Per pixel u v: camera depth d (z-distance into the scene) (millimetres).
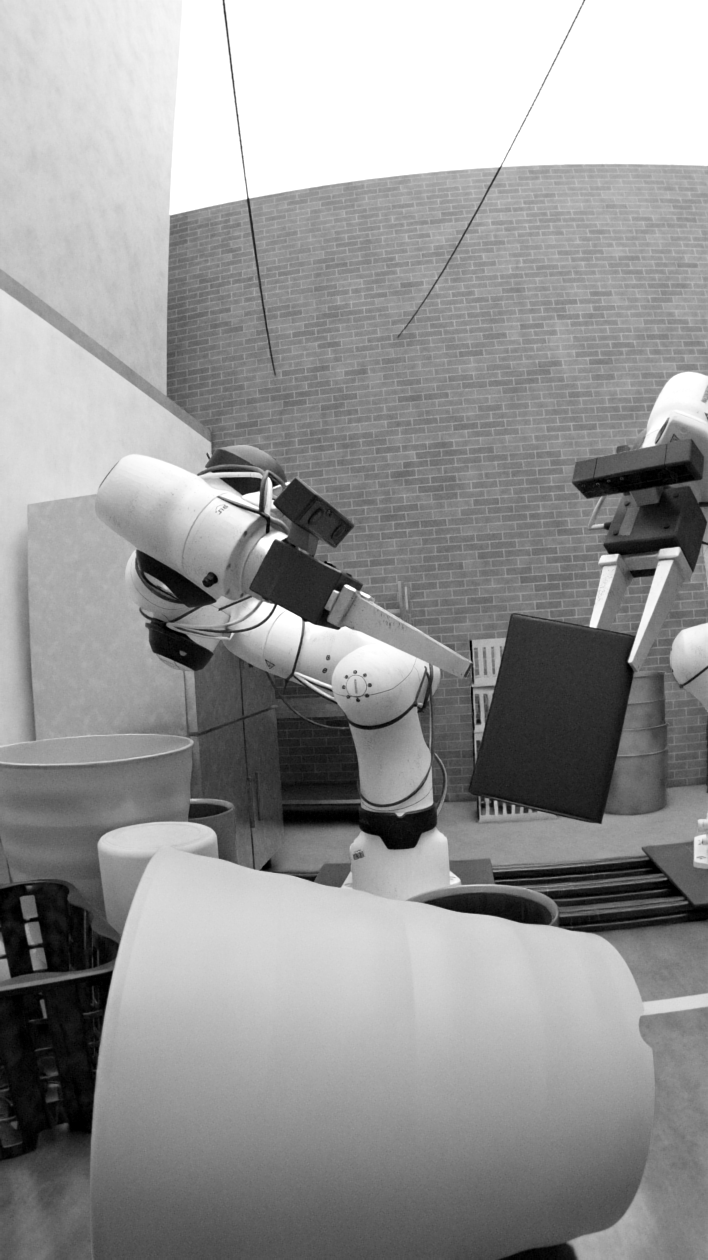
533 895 672
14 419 2900
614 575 607
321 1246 271
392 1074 305
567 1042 333
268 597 590
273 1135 277
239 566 609
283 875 442
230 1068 292
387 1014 328
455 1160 287
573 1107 310
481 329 5179
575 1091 315
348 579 597
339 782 5279
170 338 5644
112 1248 252
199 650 1080
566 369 5054
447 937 388
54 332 3219
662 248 4919
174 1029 298
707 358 4848
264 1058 298
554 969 377
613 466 608
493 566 5121
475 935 400
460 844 4011
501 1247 296
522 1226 292
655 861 1052
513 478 5110
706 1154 414
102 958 569
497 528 5122
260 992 324
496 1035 330
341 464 5346
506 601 5097
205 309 5596
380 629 572
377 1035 318
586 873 1108
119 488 635
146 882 373
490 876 1085
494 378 5152
